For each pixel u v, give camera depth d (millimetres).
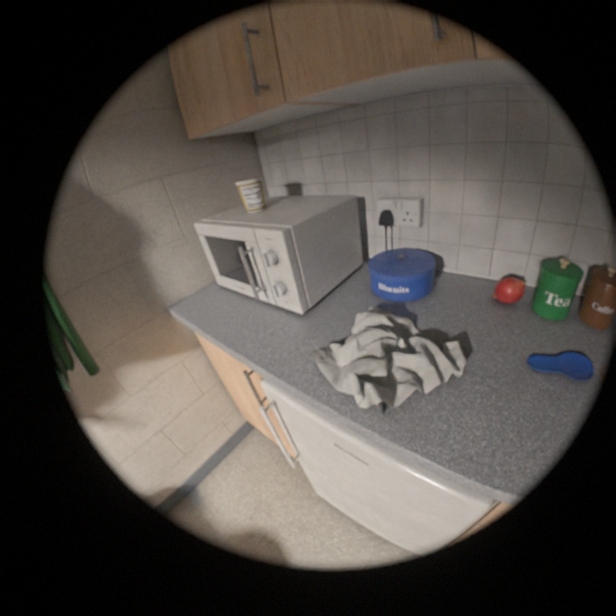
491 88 528
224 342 684
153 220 807
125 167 700
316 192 1006
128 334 803
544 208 589
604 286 458
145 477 891
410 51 357
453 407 429
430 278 715
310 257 698
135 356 832
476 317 623
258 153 1088
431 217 786
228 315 799
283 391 591
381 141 759
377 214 847
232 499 1053
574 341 492
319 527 925
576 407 366
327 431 515
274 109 595
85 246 655
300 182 1028
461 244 771
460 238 764
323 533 901
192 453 1082
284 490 1078
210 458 1162
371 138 772
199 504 1030
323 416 520
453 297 710
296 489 1077
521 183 596
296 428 638
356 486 614
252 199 799
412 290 704
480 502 333
